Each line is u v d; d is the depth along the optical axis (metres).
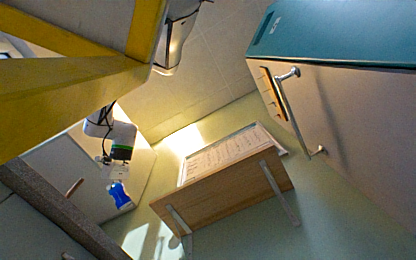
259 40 1.083
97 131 0.893
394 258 0.522
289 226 0.710
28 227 0.515
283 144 1.123
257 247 0.704
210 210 0.860
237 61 2.109
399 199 0.505
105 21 0.237
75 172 1.191
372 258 0.540
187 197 0.827
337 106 0.540
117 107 1.711
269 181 0.809
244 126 1.524
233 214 0.876
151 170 1.750
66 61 0.121
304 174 0.871
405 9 0.349
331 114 0.592
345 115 0.527
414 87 0.317
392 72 0.339
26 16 0.211
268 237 0.714
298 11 0.748
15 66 0.087
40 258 0.507
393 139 0.413
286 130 1.215
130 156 0.960
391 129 0.404
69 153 1.140
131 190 1.339
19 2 0.228
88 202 1.281
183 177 1.337
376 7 0.408
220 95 2.244
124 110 2.262
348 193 0.710
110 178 0.859
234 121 1.755
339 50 0.457
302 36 0.645
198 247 0.825
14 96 0.067
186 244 0.869
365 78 0.398
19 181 0.517
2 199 0.497
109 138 0.938
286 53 0.707
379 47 0.364
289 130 1.147
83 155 1.150
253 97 2.043
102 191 1.254
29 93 0.073
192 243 0.852
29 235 0.509
